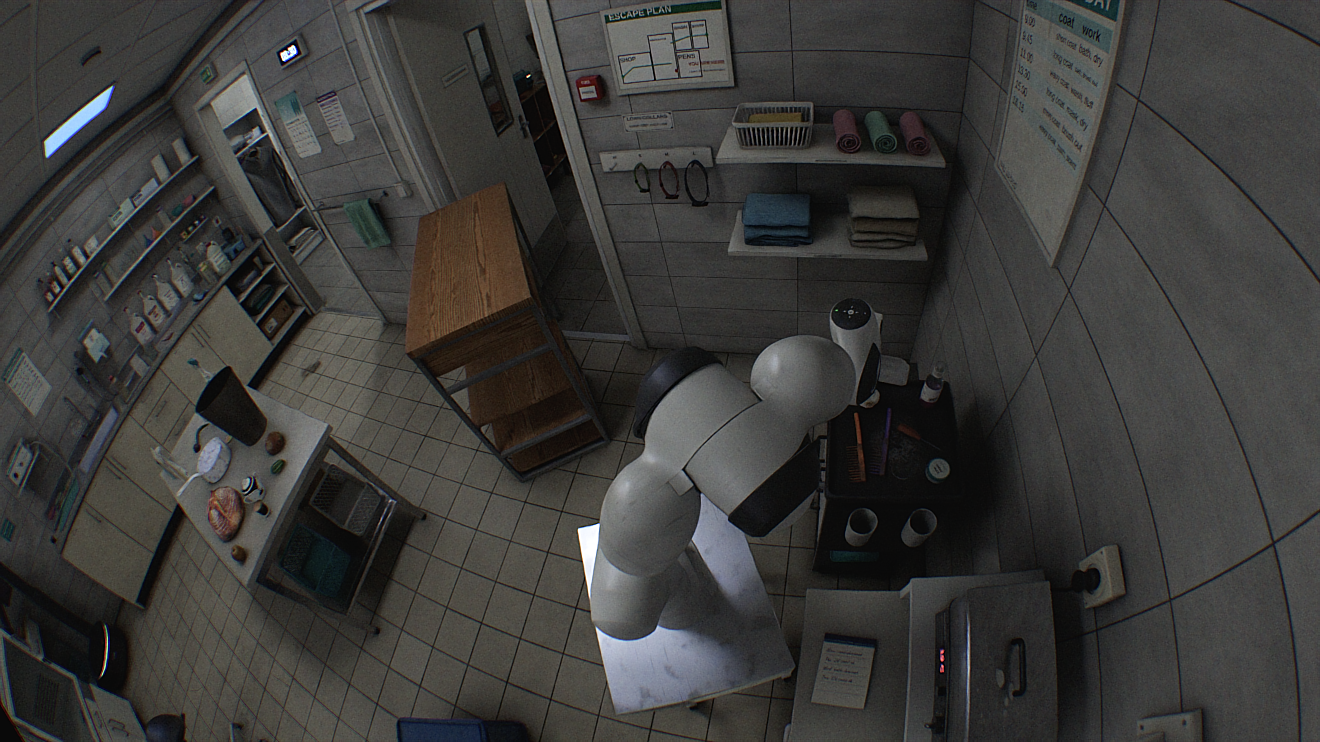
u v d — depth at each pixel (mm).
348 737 940
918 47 1308
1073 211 727
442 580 1608
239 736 676
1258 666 145
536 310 1530
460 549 1730
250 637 1148
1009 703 398
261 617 1261
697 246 2030
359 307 3179
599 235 2057
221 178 2231
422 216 2167
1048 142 809
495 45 2346
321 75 1610
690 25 1376
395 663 1275
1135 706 300
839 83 1447
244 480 1030
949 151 1532
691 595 760
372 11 1431
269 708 890
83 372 1049
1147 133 489
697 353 478
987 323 1228
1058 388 782
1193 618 278
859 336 755
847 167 1658
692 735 1157
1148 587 386
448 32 1922
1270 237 267
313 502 1510
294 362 2752
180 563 1313
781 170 1714
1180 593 319
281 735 806
